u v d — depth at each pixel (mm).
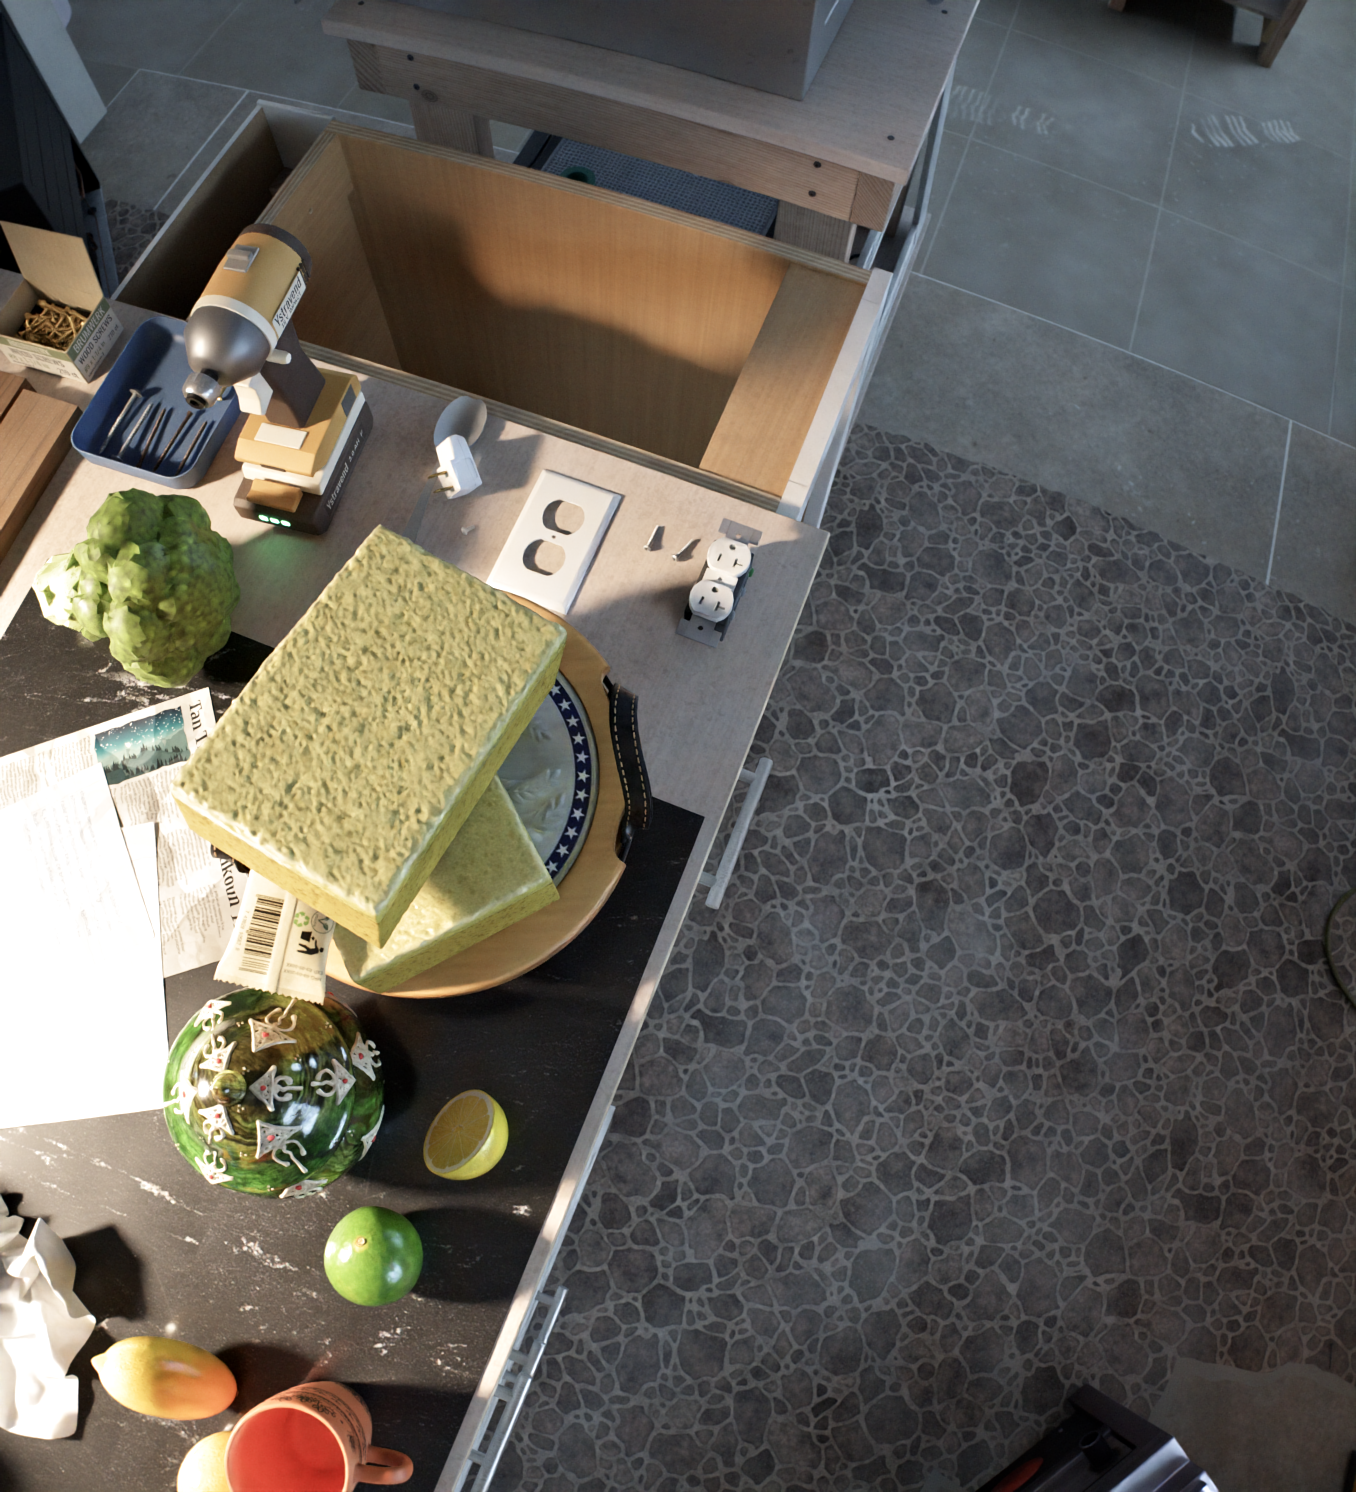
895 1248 1525
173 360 903
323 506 827
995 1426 1443
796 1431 1443
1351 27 2414
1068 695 1796
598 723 695
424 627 569
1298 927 1676
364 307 1243
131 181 2149
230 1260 683
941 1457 1430
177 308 1050
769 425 912
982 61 2291
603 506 854
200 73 2259
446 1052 729
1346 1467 1410
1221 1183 1550
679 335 1134
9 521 835
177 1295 674
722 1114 1584
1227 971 1653
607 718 696
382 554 581
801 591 840
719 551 807
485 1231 693
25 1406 636
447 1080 724
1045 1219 1537
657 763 796
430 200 1069
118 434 879
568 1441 1436
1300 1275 1504
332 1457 638
